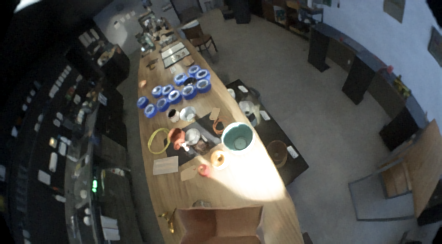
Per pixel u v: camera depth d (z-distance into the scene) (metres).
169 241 0.645
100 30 3.443
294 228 0.546
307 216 1.238
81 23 2.097
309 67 2.184
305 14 2.021
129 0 3.255
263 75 2.332
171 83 1.289
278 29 2.999
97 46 3.104
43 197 0.619
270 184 0.687
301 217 1.254
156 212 0.749
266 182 0.697
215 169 0.800
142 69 1.654
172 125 1.035
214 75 1.178
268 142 1.075
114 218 1.209
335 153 1.457
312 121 1.738
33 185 0.526
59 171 1.072
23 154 0.491
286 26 2.822
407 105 0.715
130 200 1.678
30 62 0.567
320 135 1.621
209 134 0.914
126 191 1.708
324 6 1.794
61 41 1.459
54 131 1.190
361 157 1.304
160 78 1.393
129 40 4.467
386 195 0.921
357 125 1.500
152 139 1.025
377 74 1.300
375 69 1.052
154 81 1.402
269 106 2.018
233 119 0.926
